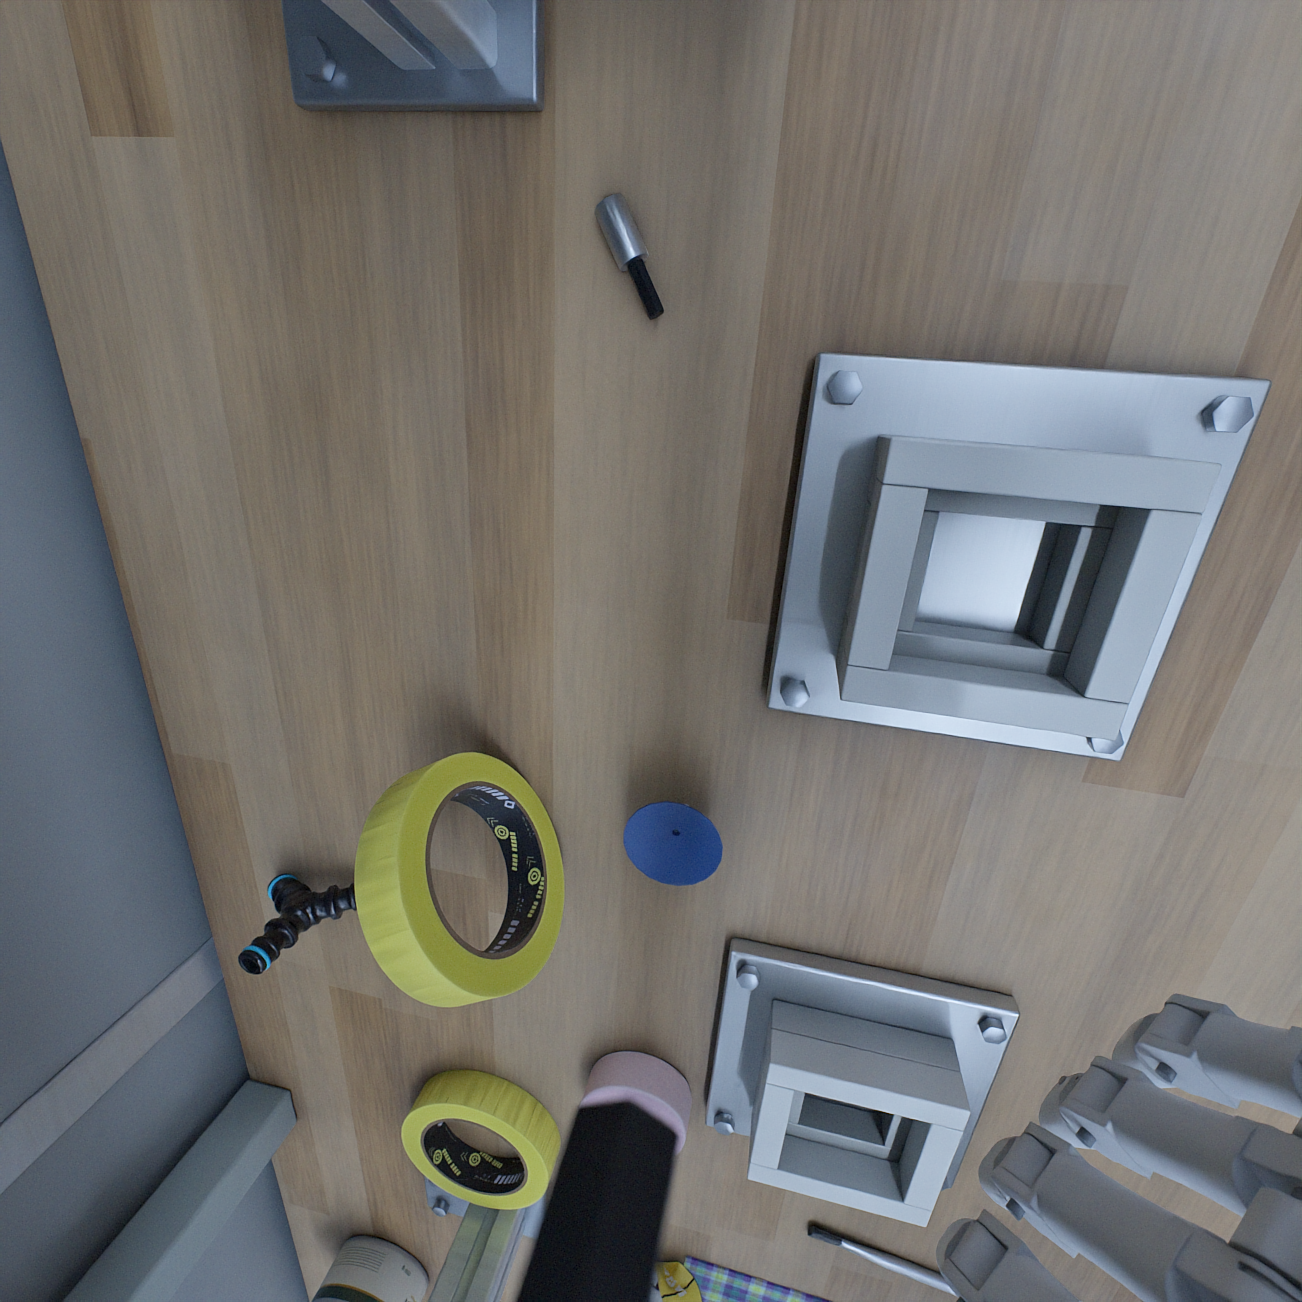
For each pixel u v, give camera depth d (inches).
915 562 9.11
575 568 11.46
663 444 10.37
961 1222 5.14
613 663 12.00
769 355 9.59
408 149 9.57
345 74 9.10
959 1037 12.97
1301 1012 11.74
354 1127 19.58
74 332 11.77
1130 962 12.08
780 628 10.61
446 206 9.74
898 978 13.05
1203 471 7.35
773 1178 13.43
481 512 11.44
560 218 9.49
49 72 10.20
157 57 9.81
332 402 11.25
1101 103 7.85
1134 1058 5.40
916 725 10.74
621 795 13.06
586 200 9.34
